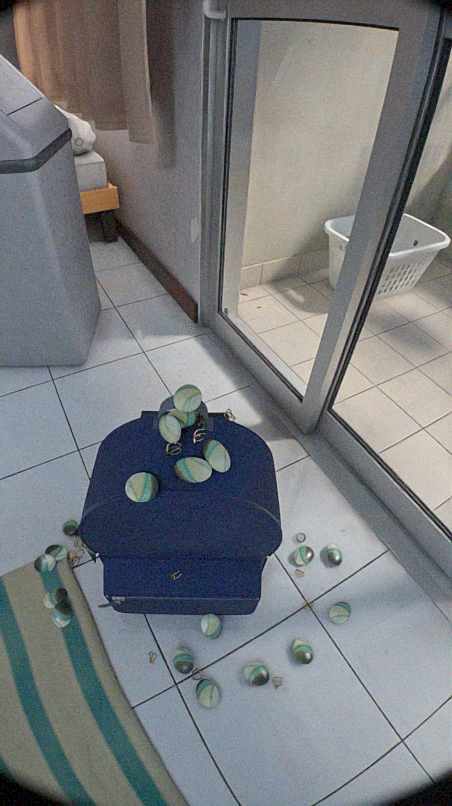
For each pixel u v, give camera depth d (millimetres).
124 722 604
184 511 511
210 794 536
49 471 957
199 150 1000
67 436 1036
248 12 680
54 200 922
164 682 660
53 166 901
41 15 1268
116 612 741
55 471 959
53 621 708
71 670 655
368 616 756
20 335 1110
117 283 1589
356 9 493
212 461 509
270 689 660
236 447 564
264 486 562
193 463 497
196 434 553
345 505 934
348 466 1010
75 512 886
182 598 646
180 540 566
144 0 726
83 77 1104
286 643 717
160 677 665
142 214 1554
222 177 999
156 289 1570
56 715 602
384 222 648
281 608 763
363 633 732
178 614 734
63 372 1207
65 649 680
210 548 601
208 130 940
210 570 647
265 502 544
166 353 1295
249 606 690
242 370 1250
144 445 544
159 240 1484
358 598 781
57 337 1125
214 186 1041
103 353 1279
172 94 1012
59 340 1134
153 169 1304
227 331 1283
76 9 956
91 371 1217
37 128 815
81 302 1179
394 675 677
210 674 674
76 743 573
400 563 836
